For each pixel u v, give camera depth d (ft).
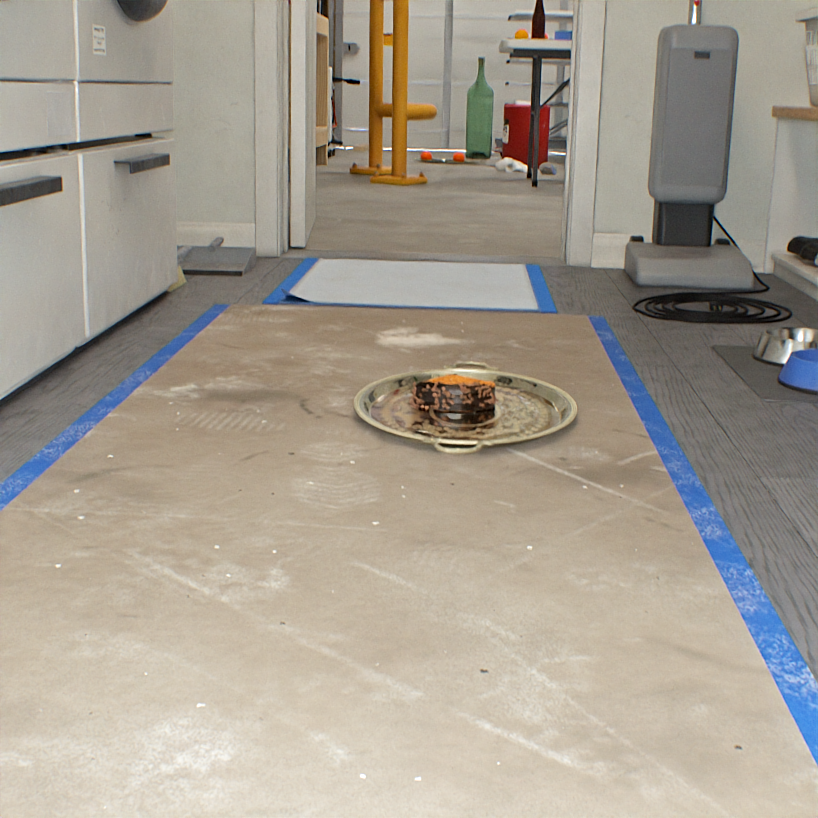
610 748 2.941
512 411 6.032
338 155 28.993
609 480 4.999
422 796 2.723
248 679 3.246
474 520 4.498
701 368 7.122
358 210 15.904
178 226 11.345
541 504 4.689
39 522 4.365
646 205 11.096
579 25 10.727
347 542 4.249
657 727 3.044
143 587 3.824
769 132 10.872
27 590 3.775
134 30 7.772
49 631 3.497
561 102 32.071
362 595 3.807
